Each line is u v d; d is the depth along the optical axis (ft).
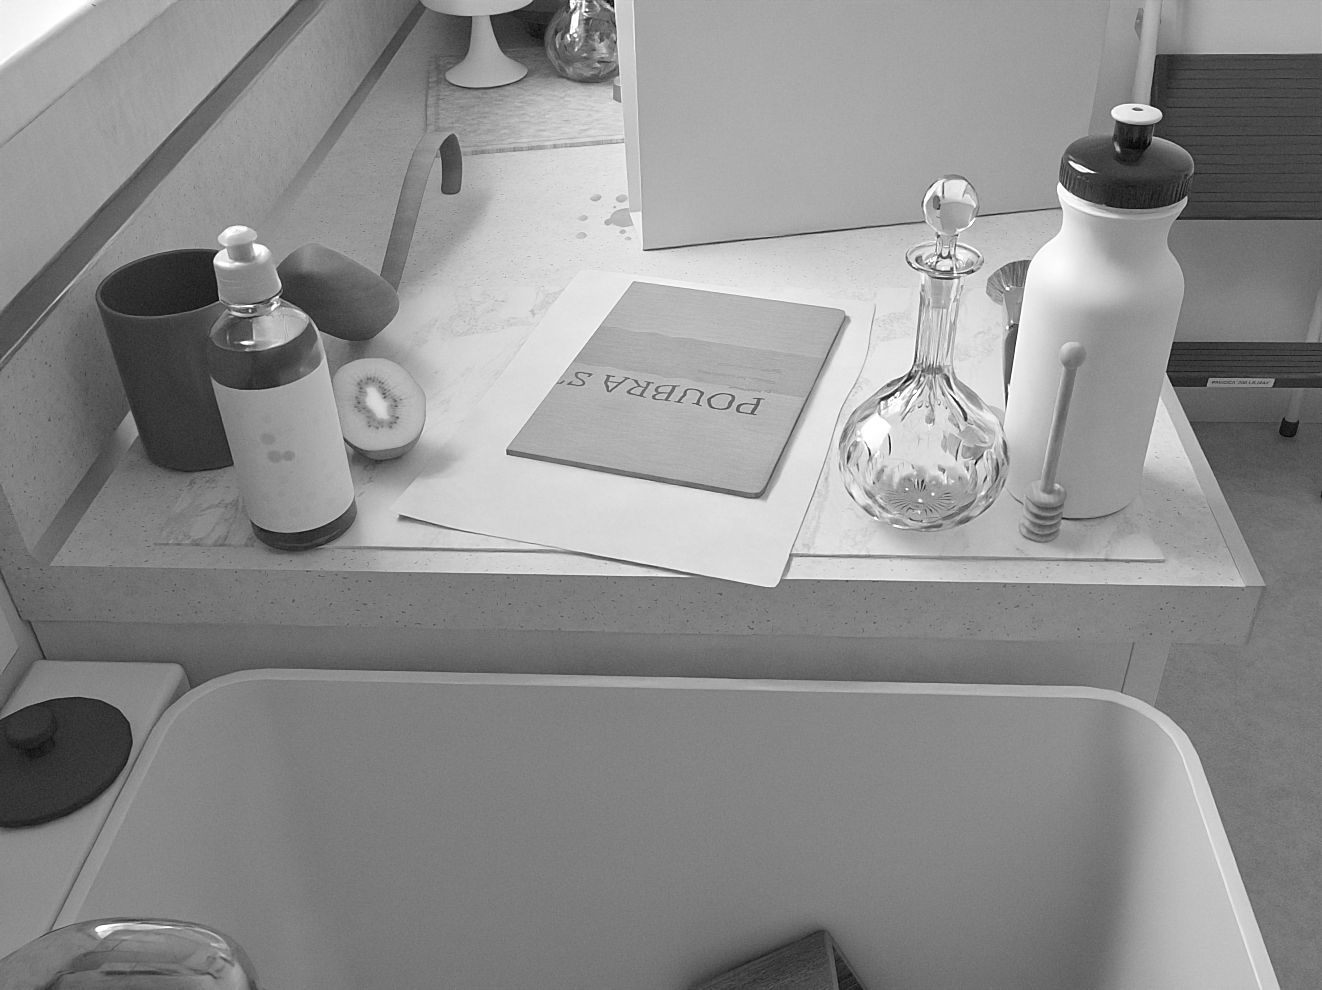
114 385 2.484
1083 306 1.998
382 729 2.288
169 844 2.144
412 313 2.872
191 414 2.333
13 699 2.210
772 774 2.293
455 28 4.501
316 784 2.374
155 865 2.095
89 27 2.119
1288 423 7.496
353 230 3.233
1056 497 2.139
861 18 2.860
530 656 2.298
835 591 2.147
